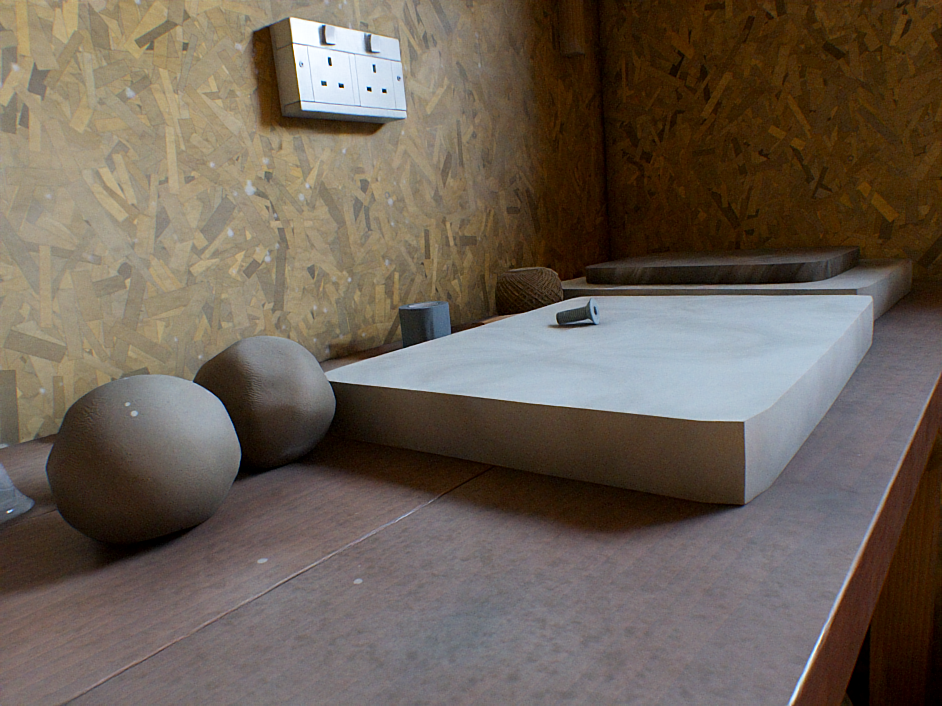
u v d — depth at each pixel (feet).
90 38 1.736
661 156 3.648
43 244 1.681
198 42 1.959
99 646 0.766
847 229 3.154
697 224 3.602
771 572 0.792
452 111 2.830
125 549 1.011
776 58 3.190
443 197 2.819
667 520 0.945
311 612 0.796
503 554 0.892
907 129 2.925
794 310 1.779
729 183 3.451
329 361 2.359
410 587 0.831
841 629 0.736
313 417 1.277
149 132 1.866
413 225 2.691
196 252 1.993
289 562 0.924
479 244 3.023
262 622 0.785
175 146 1.925
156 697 0.670
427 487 1.144
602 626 0.718
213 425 1.023
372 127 2.493
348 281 2.449
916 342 1.852
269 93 2.150
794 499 0.974
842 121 3.074
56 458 0.947
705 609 0.732
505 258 3.181
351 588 0.842
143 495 0.934
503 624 0.738
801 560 0.811
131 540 0.982
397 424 1.348
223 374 1.238
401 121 2.606
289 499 1.146
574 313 1.859
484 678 0.654
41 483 1.346
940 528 3.175
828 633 0.682
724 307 1.933
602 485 1.085
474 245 2.996
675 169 3.614
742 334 1.531
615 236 3.925
